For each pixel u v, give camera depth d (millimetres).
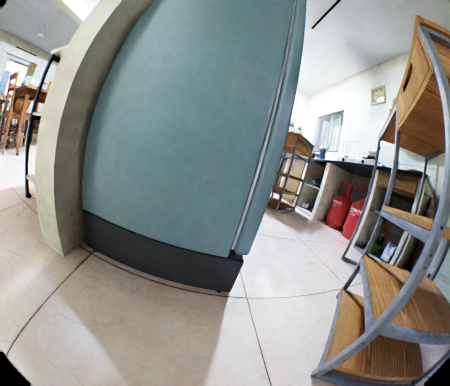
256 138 406
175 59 348
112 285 328
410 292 83
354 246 1144
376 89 1441
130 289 352
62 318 115
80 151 363
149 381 96
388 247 791
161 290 406
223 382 140
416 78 140
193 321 325
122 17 243
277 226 1378
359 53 1361
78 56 207
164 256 434
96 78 312
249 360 214
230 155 406
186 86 367
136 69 339
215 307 404
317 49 1848
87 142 355
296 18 345
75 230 375
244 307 427
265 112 397
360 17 715
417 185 591
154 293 381
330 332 270
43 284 147
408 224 186
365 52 1253
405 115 272
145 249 425
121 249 419
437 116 129
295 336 298
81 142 357
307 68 2556
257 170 431
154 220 414
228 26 340
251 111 393
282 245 1006
